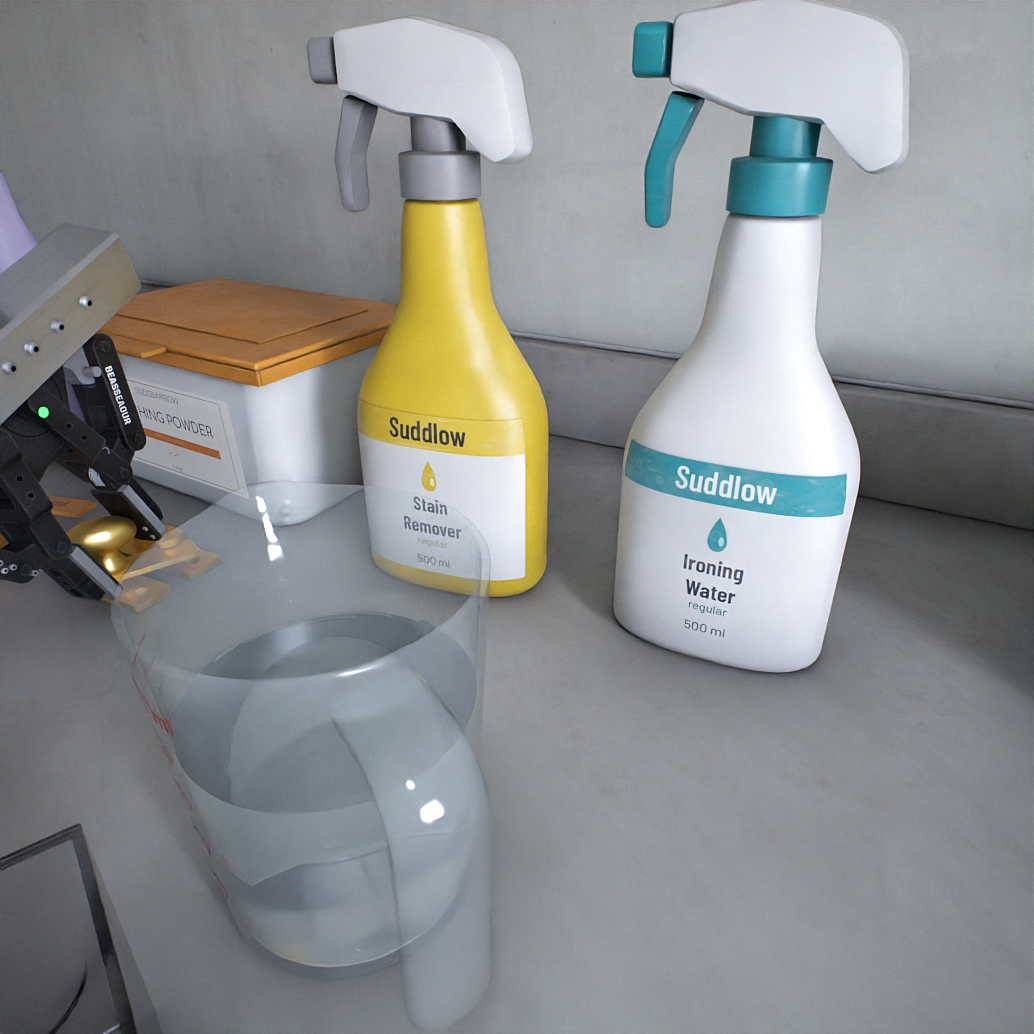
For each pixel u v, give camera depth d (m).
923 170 0.416
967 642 0.359
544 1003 0.216
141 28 0.634
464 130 0.303
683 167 0.475
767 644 0.329
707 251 0.489
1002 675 0.338
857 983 0.220
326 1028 0.210
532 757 0.297
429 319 0.341
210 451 0.452
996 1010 0.213
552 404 0.575
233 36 0.594
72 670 0.345
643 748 0.301
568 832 0.266
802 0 0.241
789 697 0.326
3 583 0.408
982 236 0.416
